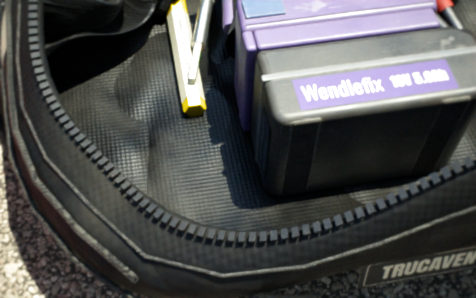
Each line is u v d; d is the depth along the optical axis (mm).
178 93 407
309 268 246
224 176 373
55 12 369
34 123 298
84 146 280
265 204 362
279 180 348
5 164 387
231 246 249
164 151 383
